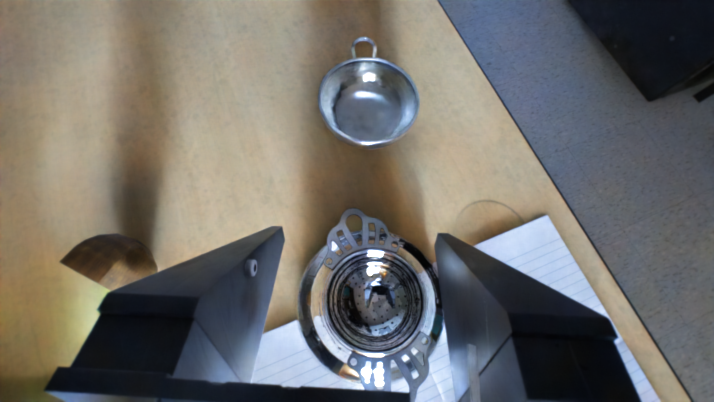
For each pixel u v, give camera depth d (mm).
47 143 296
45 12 342
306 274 263
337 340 230
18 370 238
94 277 209
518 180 305
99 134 301
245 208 285
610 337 85
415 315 240
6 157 290
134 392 75
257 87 325
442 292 161
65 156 292
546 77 1300
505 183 303
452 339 141
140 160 294
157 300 91
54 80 317
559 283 275
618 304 273
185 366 86
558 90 1282
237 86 324
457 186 300
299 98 323
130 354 84
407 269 247
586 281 276
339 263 245
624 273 1061
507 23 1381
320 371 245
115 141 299
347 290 252
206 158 298
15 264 261
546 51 1342
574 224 294
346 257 247
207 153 300
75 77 319
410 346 230
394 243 271
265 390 75
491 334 99
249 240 150
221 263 119
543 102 1261
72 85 316
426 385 246
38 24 337
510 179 305
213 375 103
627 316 270
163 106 313
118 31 339
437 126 320
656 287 1051
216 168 295
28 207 276
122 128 304
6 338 244
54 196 280
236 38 343
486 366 103
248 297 131
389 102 324
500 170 308
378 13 363
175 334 87
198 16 350
